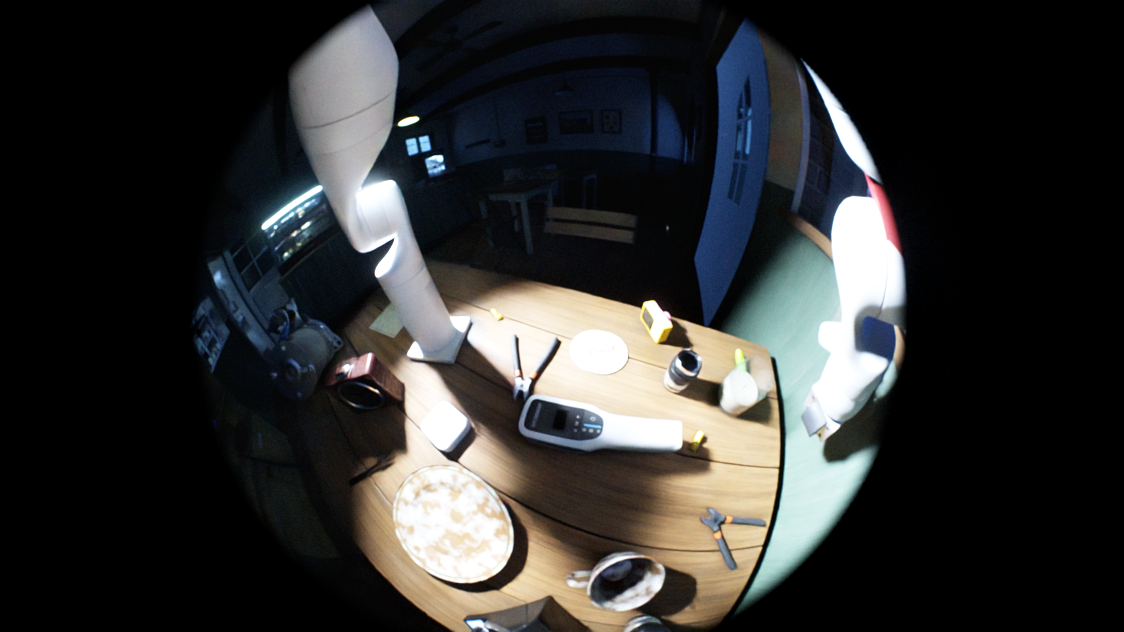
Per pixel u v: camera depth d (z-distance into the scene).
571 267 2.021
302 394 0.205
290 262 0.996
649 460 0.233
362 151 0.090
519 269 2.066
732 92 0.593
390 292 0.285
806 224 0.198
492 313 0.483
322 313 1.475
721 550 0.081
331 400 0.304
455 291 0.576
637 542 0.143
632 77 1.835
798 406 0.186
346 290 1.733
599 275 1.889
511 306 0.506
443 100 2.380
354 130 0.065
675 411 0.282
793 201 0.254
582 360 0.376
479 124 3.582
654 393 0.313
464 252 2.525
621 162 3.146
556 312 0.479
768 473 0.143
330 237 1.398
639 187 3.041
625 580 0.095
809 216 0.236
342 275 1.641
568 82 2.324
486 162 4.304
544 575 0.119
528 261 2.172
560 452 0.262
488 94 2.715
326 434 0.237
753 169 0.725
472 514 0.185
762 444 0.187
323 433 0.236
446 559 0.121
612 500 0.199
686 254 2.096
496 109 3.185
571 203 3.879
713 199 1.533
